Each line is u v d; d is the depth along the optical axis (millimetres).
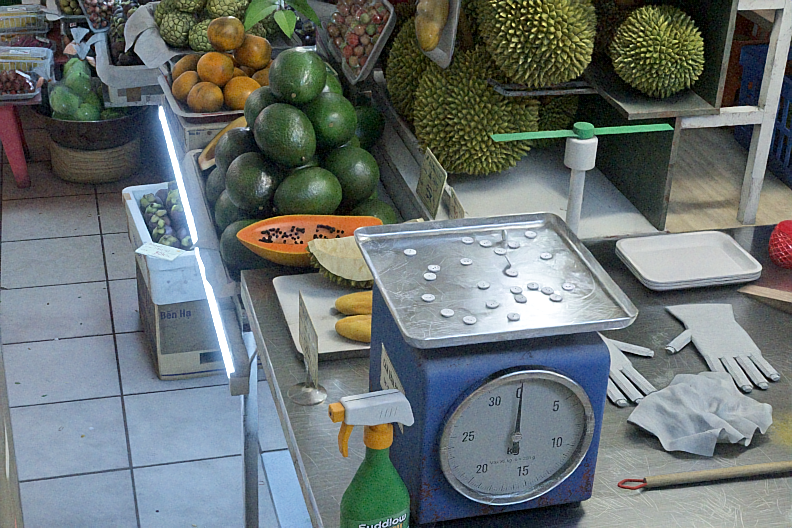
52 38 4569
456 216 2107
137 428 3029
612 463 1663
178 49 2936
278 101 2256
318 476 1613
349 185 2218
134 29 3045
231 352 2070
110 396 3145
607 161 2457
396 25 2711
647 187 2296
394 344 1537
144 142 4557
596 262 1553
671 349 1907
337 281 2000
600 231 2258
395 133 2622
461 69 2293
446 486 1495
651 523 1559
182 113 2623
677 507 1588
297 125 2150
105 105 4083
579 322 1450
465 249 1599
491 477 1504
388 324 1558
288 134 2141
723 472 1634
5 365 3244
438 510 1510
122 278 3671
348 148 2246
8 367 3237
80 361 3275
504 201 2352
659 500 1599
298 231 2117
